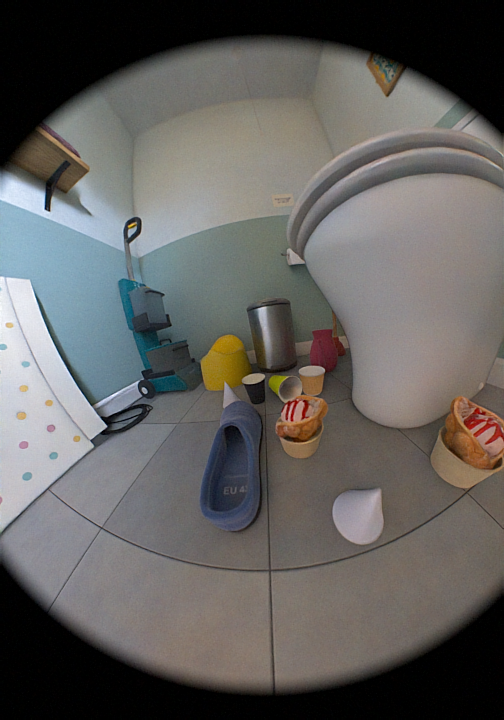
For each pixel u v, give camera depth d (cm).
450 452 9.1
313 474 18.2
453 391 15.4
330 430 26.4
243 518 10.7
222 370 55.5
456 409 10.1
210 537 10.8
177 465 22.4
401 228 7.7
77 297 31.7
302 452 20.5
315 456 21.4
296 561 7.8
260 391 40.5
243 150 41.4
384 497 11.5
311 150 40.9
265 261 71.2
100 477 16.7
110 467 19.7
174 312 79.2
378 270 12.0
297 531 10.9
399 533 7.1
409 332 14.0
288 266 72.4
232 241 66.2
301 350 88.6
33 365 14.6
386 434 20.9
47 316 21.0
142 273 68.4
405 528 7.2
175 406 48.2
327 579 5.6
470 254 5.3
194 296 76.6
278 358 64.0
